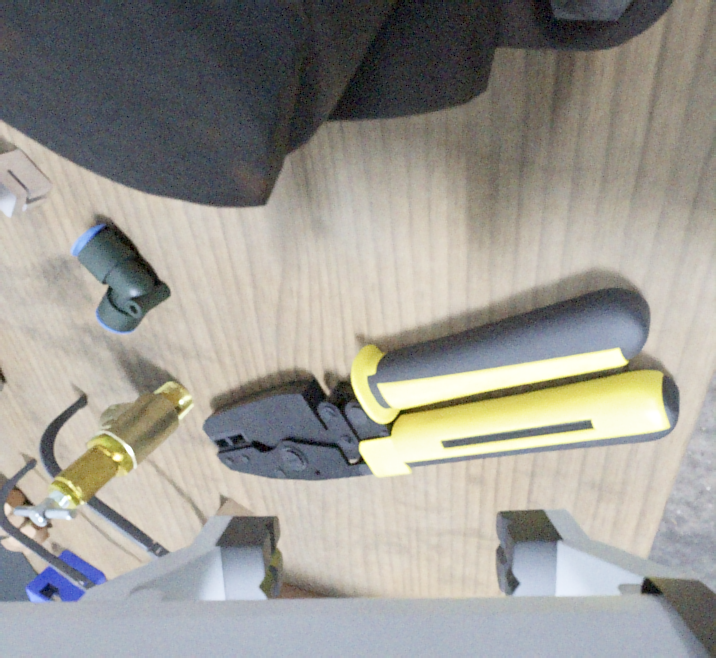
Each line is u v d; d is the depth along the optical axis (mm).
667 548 1335
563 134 169
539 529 110
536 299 202
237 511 372
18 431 467
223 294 271
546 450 213
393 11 65
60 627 70
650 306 186
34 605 77
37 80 53
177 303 289
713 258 170
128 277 269
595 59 155
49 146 66
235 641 66
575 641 63
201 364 309
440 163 190
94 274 270
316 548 366
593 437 198
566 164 173
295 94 51
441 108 75
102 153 63
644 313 175
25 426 456
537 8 79
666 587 72
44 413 427
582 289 193
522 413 210
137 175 65
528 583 108
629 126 161
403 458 247
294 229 231
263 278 254
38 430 449
